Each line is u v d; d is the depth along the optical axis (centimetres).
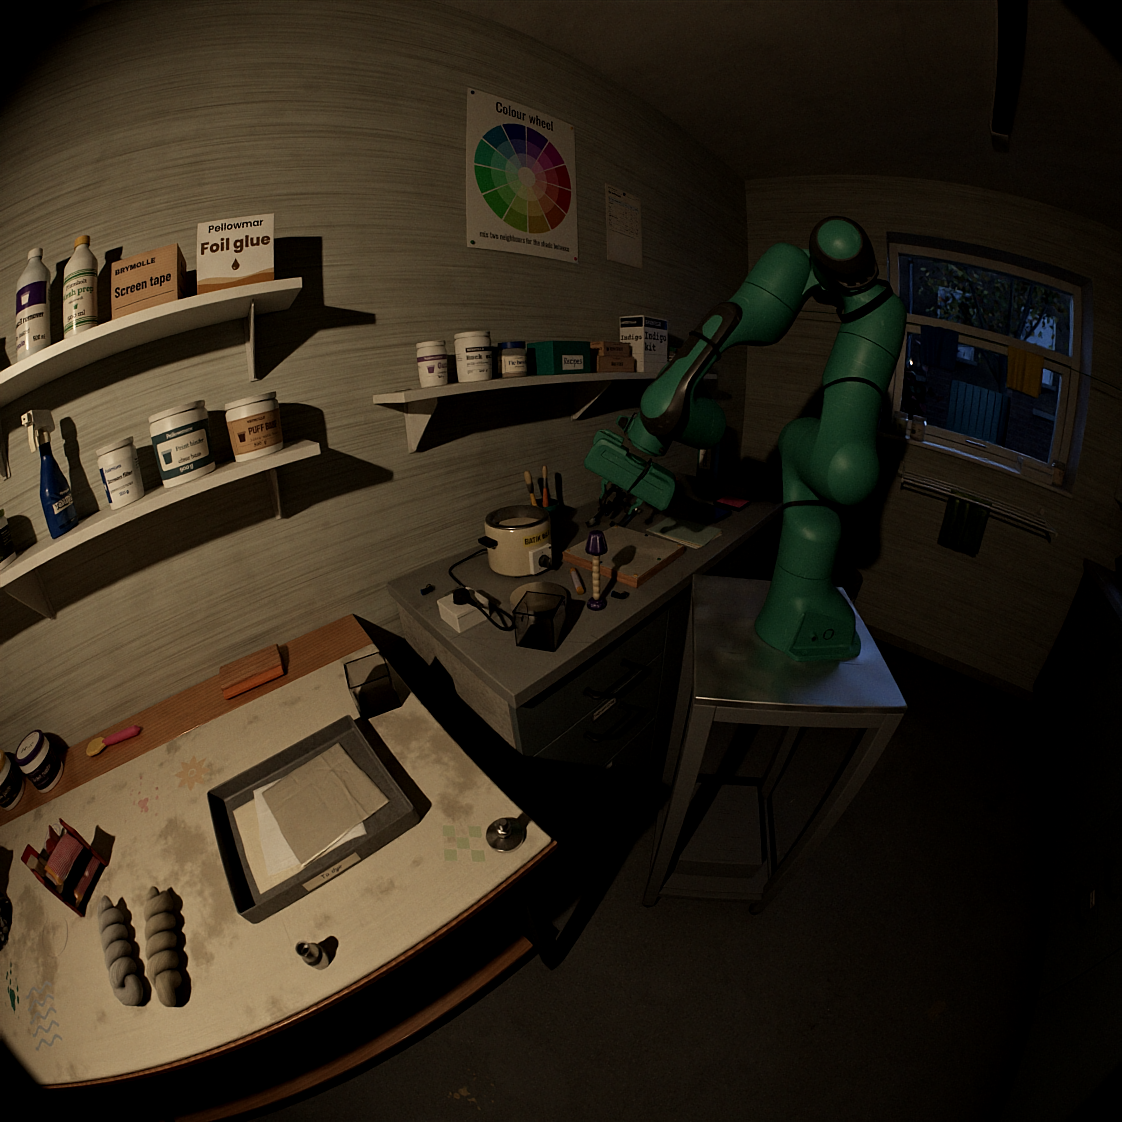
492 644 79.5
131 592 54.1
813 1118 30.3
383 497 95.8
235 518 70.0
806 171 139.0
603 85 89.4
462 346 85.8
